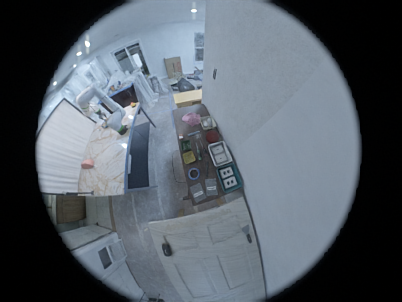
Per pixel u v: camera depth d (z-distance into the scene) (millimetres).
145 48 1640
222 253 361
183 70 3120
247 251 342
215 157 656
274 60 128
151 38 1375
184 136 762
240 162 568
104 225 769
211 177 609
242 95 354
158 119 1863
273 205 290
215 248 379
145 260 618
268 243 278
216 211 507
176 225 458
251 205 497
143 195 1152
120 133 753
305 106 112
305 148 141
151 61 2232
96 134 823
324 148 83
